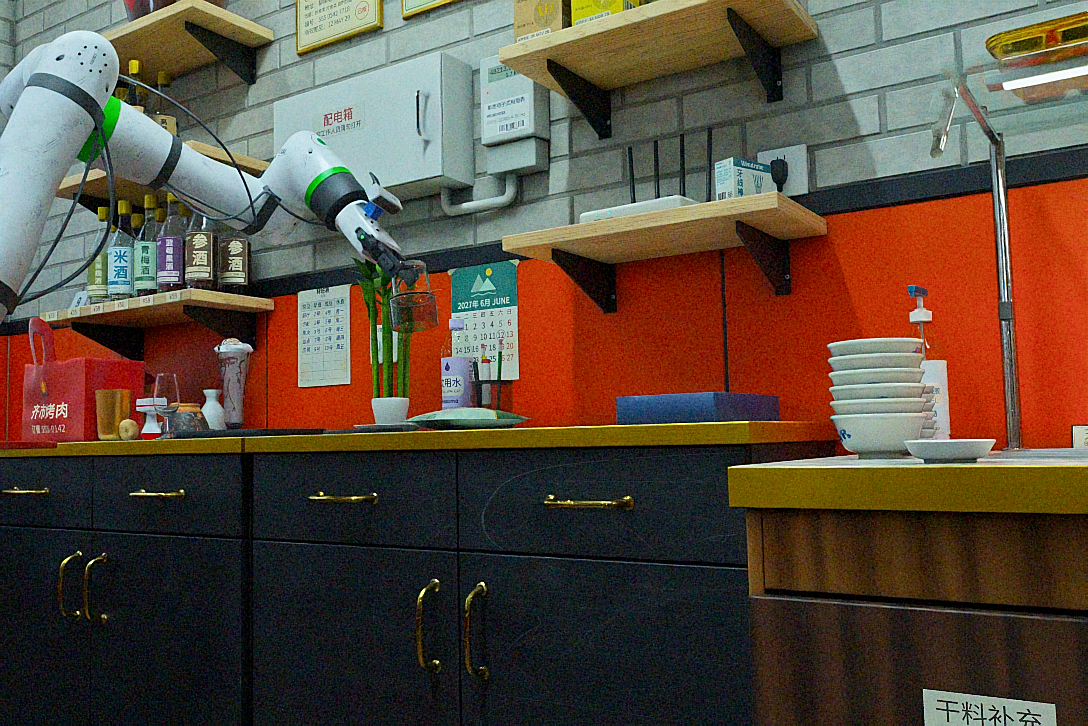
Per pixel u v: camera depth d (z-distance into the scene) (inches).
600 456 54.55
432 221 82.56
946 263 59.37
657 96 71.14
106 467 80.67
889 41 62.05
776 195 55.76
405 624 61.85
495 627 57.95
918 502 35.18
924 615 35.57
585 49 65.57
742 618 49.45
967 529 35.63
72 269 112.43
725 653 49.86
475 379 73.16
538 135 74.74
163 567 75.80
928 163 60.25
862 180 62.48
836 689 37.19
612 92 73.19
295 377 90.79
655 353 70.07
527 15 66.94
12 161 53.15
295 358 90.92
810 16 63.33
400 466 62.75
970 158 58.90
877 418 43.66
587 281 69.49
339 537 65.45
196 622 73.26
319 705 65.69
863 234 62.25
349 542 64.93
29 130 53.84
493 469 58.62
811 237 64.12
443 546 60.45
